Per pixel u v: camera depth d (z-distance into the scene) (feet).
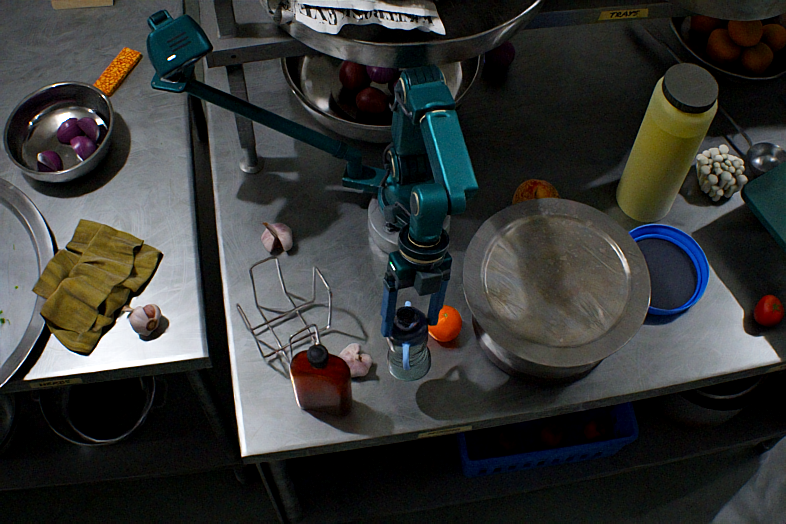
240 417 5.161
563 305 4.972
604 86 6.343
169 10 6.455
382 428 5.148
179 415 7.337
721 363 5.356
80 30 6.368
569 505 7.751
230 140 6.068
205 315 5.351
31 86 6.120
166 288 5.395
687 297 5.557
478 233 5.152
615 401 5.332
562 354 4.815
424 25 4.720
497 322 4.899
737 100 6.323
